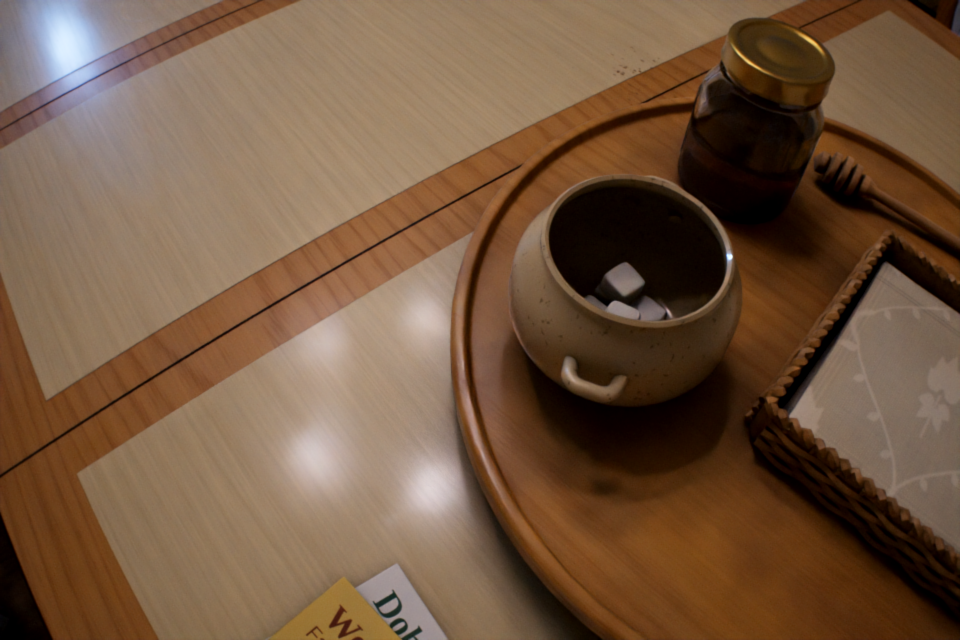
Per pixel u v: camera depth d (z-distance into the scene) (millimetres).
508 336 349
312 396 369
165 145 470
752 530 299
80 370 371
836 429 298
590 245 357
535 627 310
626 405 300
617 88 513
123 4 577
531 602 316
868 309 337
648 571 289
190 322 392
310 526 332
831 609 279
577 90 509
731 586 285
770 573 288
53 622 295
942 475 287
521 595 318
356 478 346
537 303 290
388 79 510
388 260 419
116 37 547
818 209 405
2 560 597
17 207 438
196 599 309
